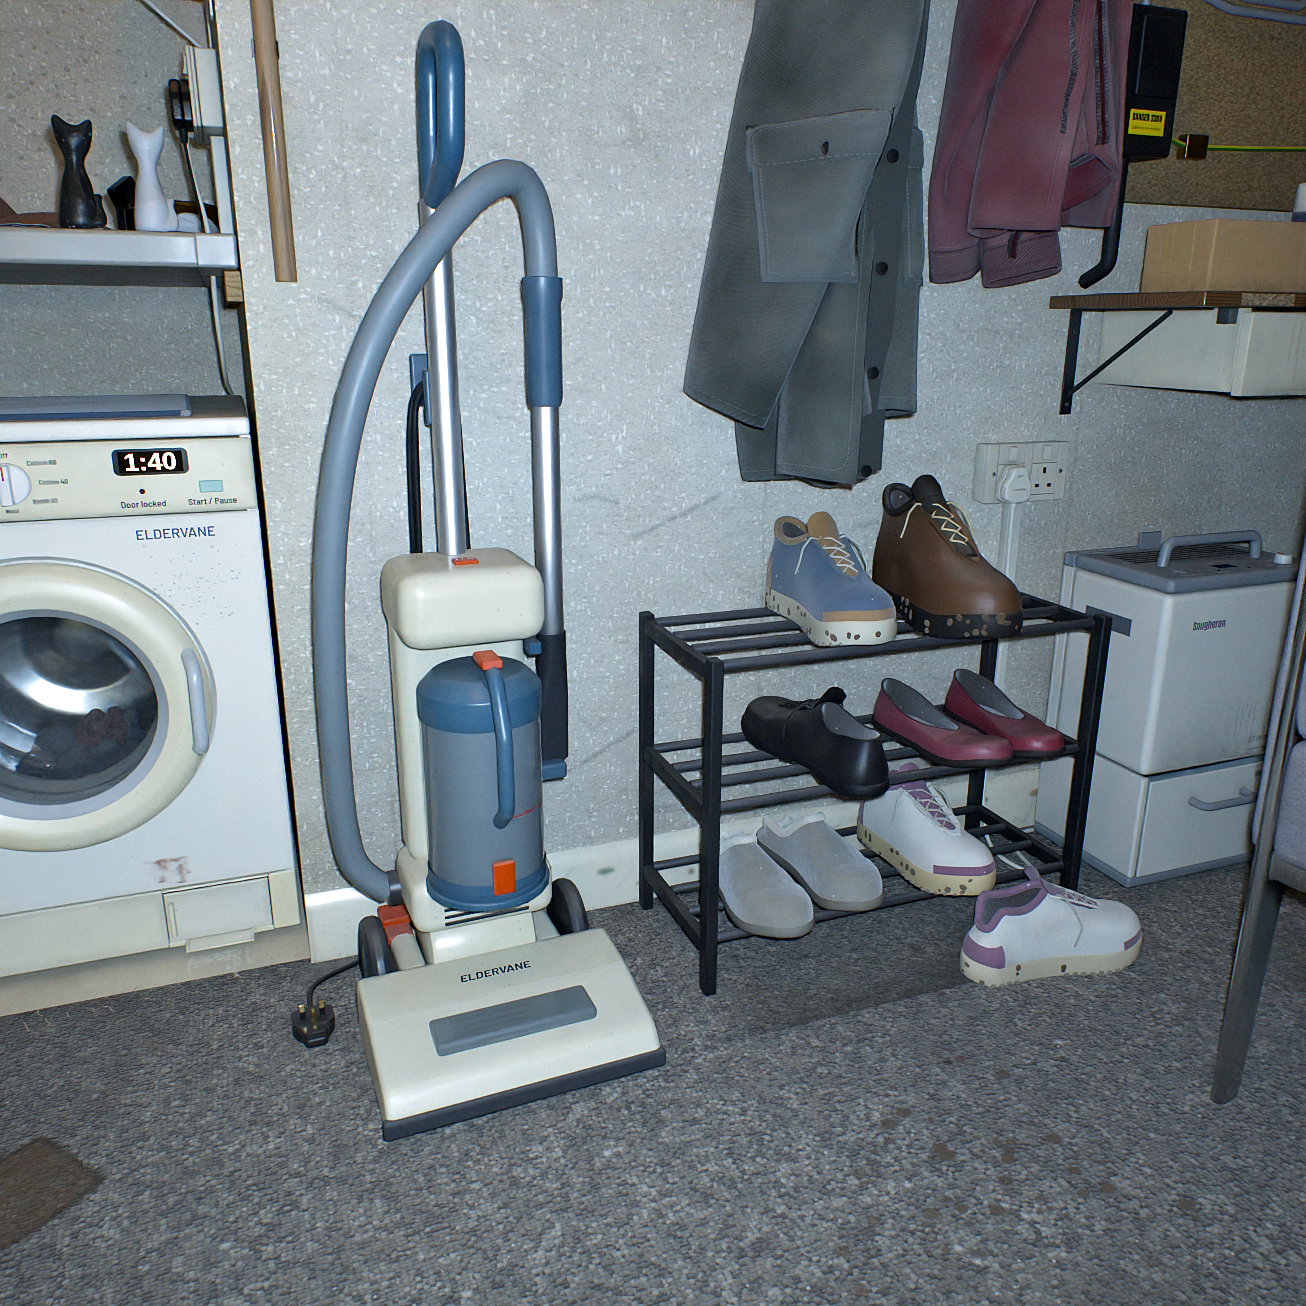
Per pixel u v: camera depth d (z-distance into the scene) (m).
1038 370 1.596
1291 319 1.387
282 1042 1.262
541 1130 1.127
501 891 1.158
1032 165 1.270
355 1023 1.297
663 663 1.503
